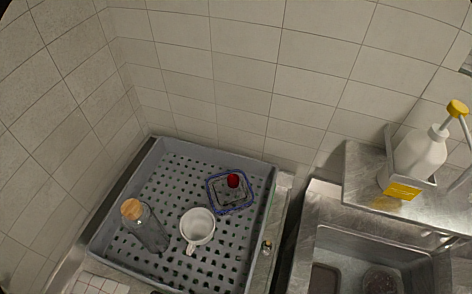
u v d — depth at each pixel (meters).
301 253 0.868
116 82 0.812
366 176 0.680
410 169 0.546
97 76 0.721
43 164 0.607
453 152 0.667
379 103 0.642
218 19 0.610
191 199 0.874
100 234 0.706
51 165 0.634
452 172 0.695
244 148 0.987
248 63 0.683
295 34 0.578
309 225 0.937
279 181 1.020
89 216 0.827
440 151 0.497
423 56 0.508
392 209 0.615
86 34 0.633
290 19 0.555
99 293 0.751
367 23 0.503
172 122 1.009
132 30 0.715
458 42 0.452
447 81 0.526
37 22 0.479
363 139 0.755
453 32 0.442
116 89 0.821
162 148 0.977
